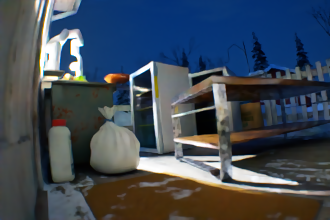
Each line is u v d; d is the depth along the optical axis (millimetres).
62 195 595
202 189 603
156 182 737
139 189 657
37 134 665
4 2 174
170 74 1743
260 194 476
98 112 1153
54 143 769
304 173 578
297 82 876
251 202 436
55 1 2260
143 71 1774
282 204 381
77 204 520
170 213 441
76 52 1744
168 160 1276
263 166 801
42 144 1420
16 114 311
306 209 321
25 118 519
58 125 814
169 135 1634
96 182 791
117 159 907
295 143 1253
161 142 1571
